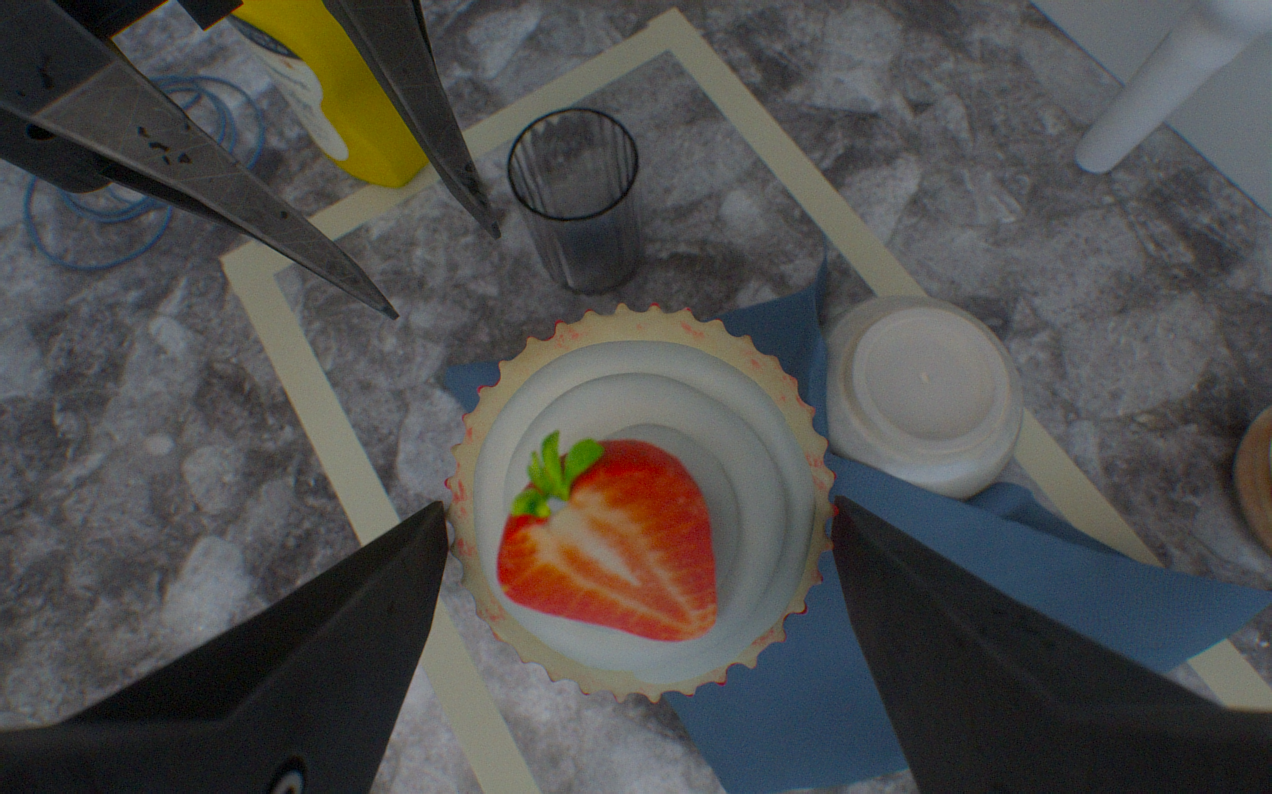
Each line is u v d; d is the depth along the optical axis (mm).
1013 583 339
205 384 420
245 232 139
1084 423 386
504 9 501
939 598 88
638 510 84
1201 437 380
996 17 477
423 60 122
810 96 464
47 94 109
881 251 425
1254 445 347
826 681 330
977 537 331
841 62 472
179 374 423
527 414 111
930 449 305
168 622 377
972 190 436
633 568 89
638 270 430
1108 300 408
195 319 434
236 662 77
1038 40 469
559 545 85
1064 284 413
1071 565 341
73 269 450
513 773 345
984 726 80
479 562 118
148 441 410
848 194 439
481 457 113
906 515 319
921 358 324
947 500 319
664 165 453
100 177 150
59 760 51
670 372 113
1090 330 403
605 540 86
